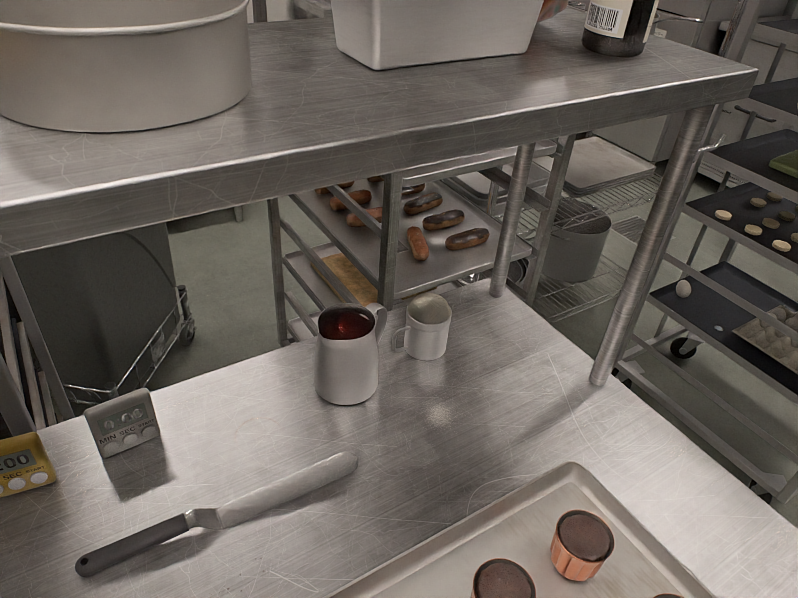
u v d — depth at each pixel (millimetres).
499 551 640
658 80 524
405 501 683
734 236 1513
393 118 406
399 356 875
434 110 424
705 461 757
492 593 548
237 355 2065
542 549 645
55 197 296
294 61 494
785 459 1857
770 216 1633
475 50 525
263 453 722
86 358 1575
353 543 638
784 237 1543
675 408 1803
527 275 1439
